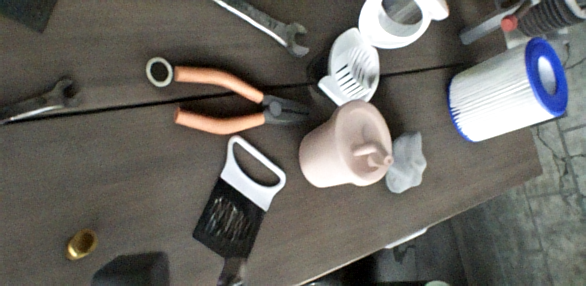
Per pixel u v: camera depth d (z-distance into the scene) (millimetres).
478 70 705
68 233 393
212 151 485
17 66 398
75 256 364
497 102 665
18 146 386
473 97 693
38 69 407
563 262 1631
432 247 1895
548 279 1684
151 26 476
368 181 483
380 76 660
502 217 1797
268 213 507
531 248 1719
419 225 638
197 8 512
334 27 627
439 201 673
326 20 622
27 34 408
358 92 601
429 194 664
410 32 616
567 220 1600
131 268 167
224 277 250
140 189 435
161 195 445
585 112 1509
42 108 398
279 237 508
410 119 675
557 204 1620
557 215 1626
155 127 456
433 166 682
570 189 1581
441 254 1917
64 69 419
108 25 451
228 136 500
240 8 536
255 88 519
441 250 1922
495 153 781
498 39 867
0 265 361
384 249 1744
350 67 597
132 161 436
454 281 1926
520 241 1750
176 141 465
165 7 490
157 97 464
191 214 457
